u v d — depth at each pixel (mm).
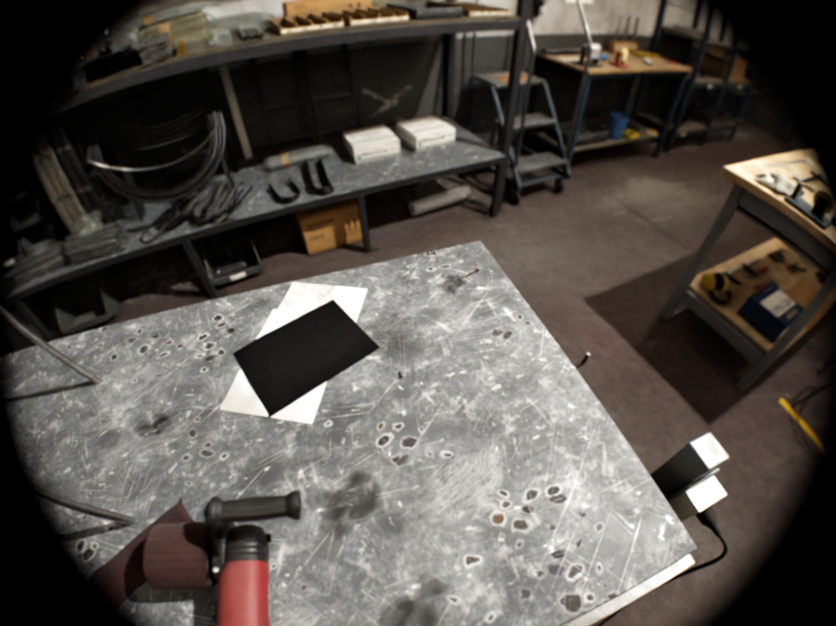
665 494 717
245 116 2331
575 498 635
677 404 1631
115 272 2187
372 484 659
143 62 1299
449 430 729
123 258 1747
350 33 1574
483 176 3123
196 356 857
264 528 605
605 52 3012
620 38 3066
